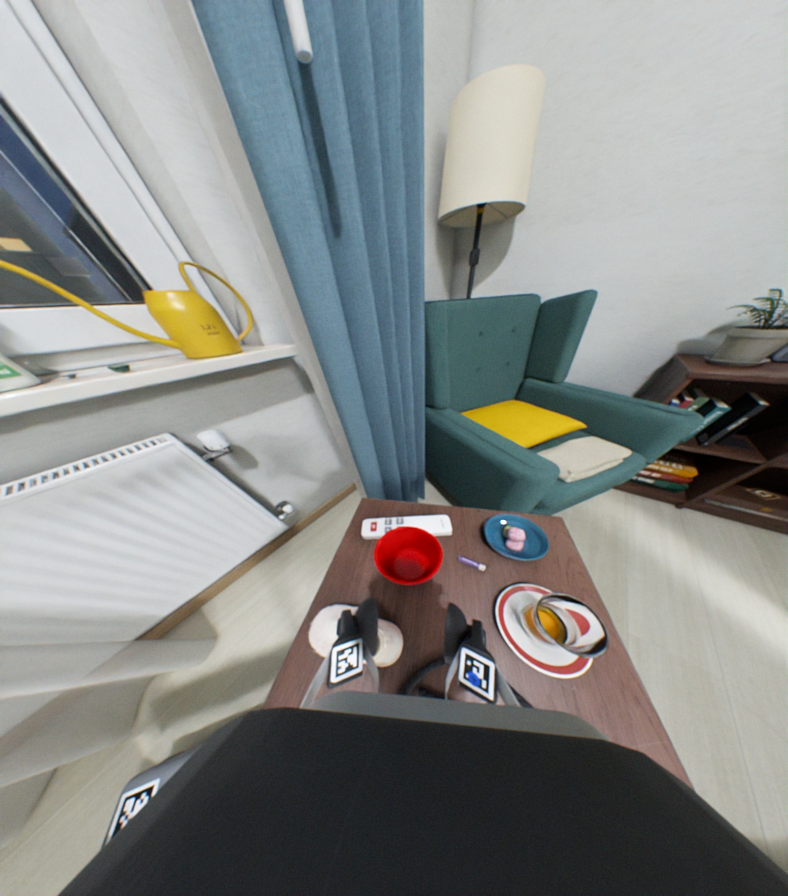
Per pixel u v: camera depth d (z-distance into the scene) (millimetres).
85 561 432
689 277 729
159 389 468
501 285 999
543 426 799
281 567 889
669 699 542
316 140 252
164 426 501
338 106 229
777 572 759
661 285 770
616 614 690
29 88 299
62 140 328
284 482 839
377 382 484
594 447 722
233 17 176
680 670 582
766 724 503
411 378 543
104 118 358
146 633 679
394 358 474
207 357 459
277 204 253
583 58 584
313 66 216
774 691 542
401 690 248
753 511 884
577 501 812
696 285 733
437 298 1059
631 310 846
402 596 328
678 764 199
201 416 546
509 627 281
